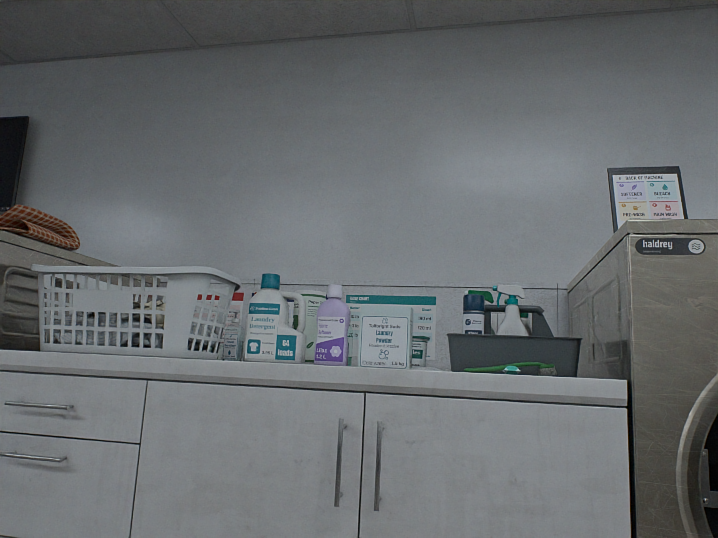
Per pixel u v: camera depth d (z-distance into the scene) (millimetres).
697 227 1310
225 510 1411
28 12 2939
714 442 1254
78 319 1795
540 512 1260
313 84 3005
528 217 2639
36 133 3337
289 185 2927
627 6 2659
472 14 2777
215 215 2987
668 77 2620
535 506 1265
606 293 1567
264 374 1451
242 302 2626
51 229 2050
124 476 1484
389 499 1333
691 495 1212
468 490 1300
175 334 1691
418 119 2843
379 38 2972
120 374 1542
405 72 2905
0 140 3279
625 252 1353
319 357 1809
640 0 2613
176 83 3191
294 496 1381
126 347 1699
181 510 1435
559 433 1282
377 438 1323
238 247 2924
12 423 1583
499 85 2786
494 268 2629
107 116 3250
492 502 1285
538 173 2666
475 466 1307
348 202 2841
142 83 3241
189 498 1436
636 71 2656
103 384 1546
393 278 2722
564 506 1252
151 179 3111
